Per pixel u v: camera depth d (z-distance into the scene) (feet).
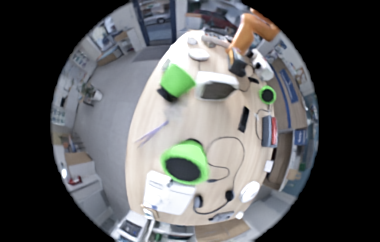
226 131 0.677
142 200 0.534
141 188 0.565
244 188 0.568
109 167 2.918
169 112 0.684
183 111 0.689
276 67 1.715
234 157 0.644
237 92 0.745
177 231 1.231
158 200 0.404
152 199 0.390
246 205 0.515
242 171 0.622
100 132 3.199
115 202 2.322
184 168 0.363
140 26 1.784
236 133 0.678
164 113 0.681
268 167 0.559
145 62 3.974
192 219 0.500
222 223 1.203
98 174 2.655
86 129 3.103
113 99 3.532
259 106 0.740
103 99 3.522
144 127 0.659
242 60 0.518
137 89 3.640
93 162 2.673
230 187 0.593
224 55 0.853
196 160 0.316
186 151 0.334
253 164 0.633
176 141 0.652
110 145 3.145
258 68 0.716
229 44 0.779
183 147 0.380
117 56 3.827
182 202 0.451
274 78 2.368
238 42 0.520
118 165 3.011
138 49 4.145
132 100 3.543
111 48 2.906
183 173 0.379
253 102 0.741
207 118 0.687
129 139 0.637
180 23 2.105
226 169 0.626
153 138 0.649
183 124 0.673
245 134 0.679
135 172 0.592
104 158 2.974
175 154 0.343
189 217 0.509
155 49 4.237
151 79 0.730
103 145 3.099
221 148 0.654
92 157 2.831
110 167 2.928
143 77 3.763
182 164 0.357
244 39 0.395
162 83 0.492
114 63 4.110
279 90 2.171
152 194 0.433
